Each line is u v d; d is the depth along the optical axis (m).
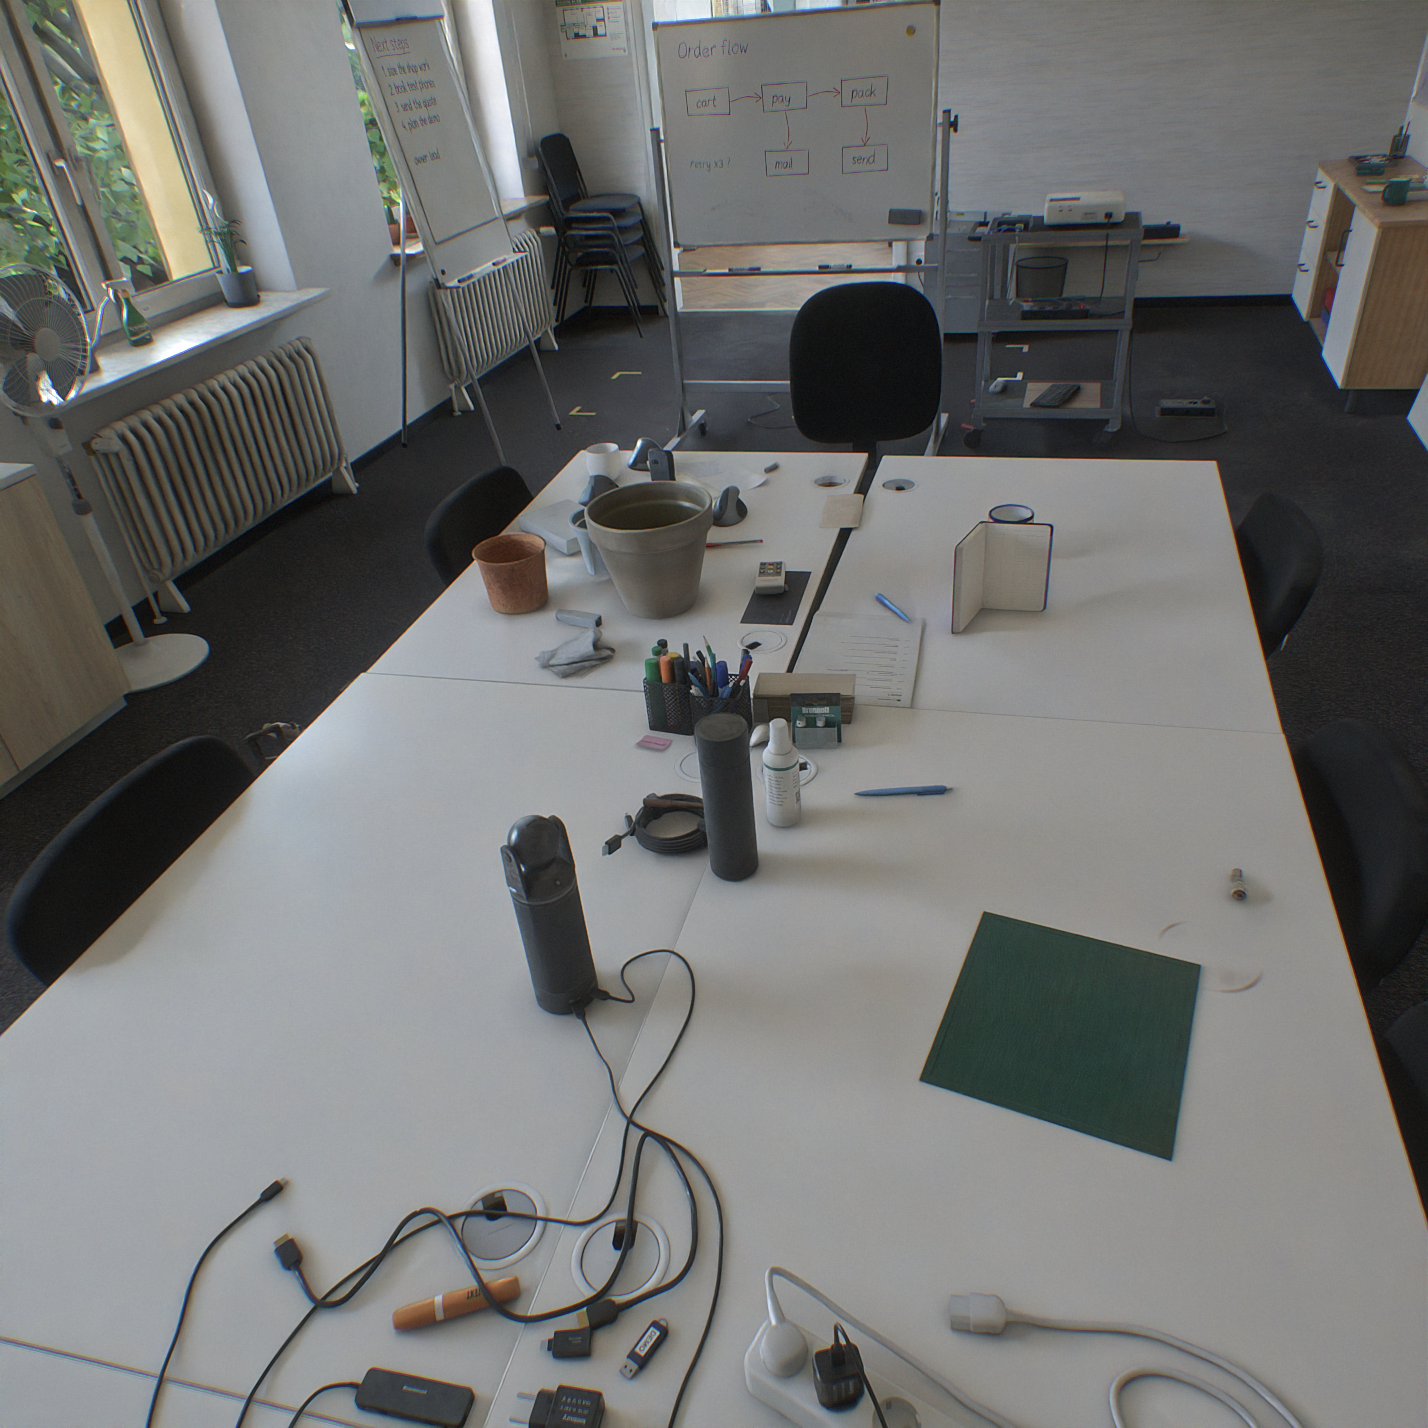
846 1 13.920
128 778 1.695
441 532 2.457
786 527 2.517
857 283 3.230
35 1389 1.020
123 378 3.722
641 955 1.413
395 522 4.662
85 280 3.995
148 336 4.078
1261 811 1.538
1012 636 2.043
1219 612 2.057
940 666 1.975
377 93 4.250
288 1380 1.012
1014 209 6.439
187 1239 1.138
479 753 1.839
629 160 6.879
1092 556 2.291
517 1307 1.050
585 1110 1.229
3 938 2.653
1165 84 5.922
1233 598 2.097
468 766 1.810
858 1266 1.040
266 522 4.639
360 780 1.801
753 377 6.007
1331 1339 0.957
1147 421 4.962
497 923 1.492
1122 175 6.200
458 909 1.521
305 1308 1.066
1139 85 5.955
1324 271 5.474
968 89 6.178
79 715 3.314
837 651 2.035
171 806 1.735
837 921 1.422
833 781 1.672
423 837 1.662
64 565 3.219
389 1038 1.338
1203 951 1.332
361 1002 1.391
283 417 4.494
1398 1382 0.926
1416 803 1.415
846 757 1.721
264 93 4.435
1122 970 1.313
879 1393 0.908
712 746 1.377
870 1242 1.059
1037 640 2.024
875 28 3.953
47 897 1.509
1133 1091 1.173
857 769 1.692
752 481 2.763
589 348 6.779
